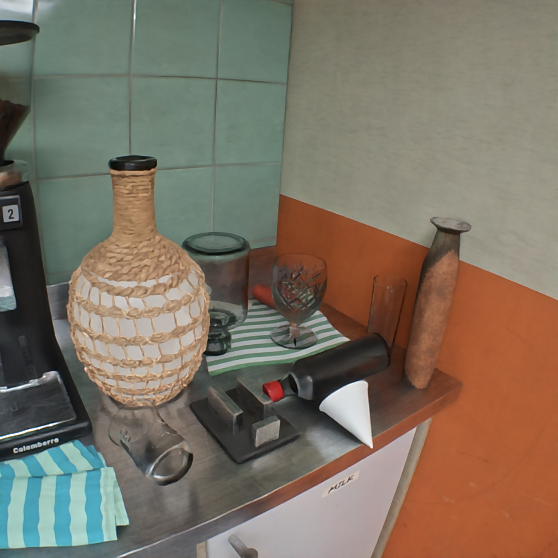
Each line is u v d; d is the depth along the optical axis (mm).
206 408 665
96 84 783
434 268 673
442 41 681
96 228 890
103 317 568
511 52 584
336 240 1003
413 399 726
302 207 1082
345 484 751
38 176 780
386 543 1011
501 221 667
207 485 531
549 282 613
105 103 808
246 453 582
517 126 609
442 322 703
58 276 873
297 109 1030
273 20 951
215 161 1002
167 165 936
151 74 841
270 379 763
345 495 771
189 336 630
